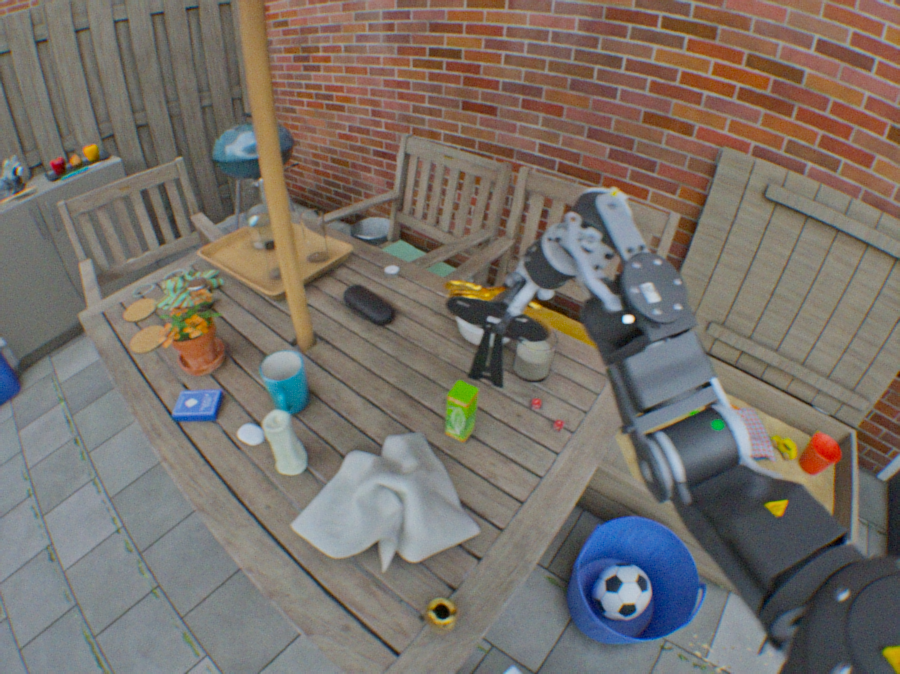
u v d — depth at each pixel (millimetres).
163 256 1630
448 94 1950
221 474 663
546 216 1992
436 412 801
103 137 1980
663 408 319
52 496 1249
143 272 2178
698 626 1058
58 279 1756
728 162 1306
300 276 820
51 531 1141
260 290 1026
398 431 757
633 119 1495
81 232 1775
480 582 553
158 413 747
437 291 1093
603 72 1463
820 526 179
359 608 517
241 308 1016
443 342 945
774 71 1075
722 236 1430
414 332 967
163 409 756
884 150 948
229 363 867
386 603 525
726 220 1397
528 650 1043
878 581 127
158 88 2103
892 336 1119
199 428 731
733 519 214
